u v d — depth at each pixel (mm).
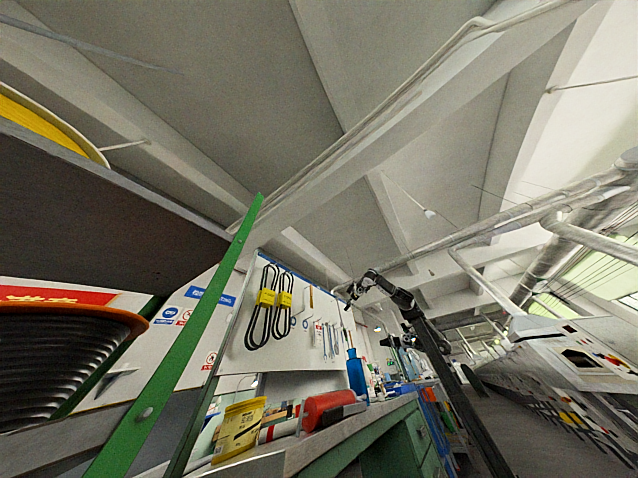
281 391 910
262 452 360
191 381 2240
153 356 2091
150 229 410
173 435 689
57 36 904
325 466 396
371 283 849
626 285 5901
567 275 7162
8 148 295
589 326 1196
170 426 690
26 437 199
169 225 408
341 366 1166
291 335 905
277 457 323
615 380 1985
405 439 834
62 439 208
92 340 273
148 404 245
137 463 625
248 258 3935
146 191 366
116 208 366
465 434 3142
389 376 6628
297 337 935
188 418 728
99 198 350
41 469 200
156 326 2206
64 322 257
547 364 2224
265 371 701
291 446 331
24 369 234
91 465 211
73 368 261
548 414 3932
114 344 301
